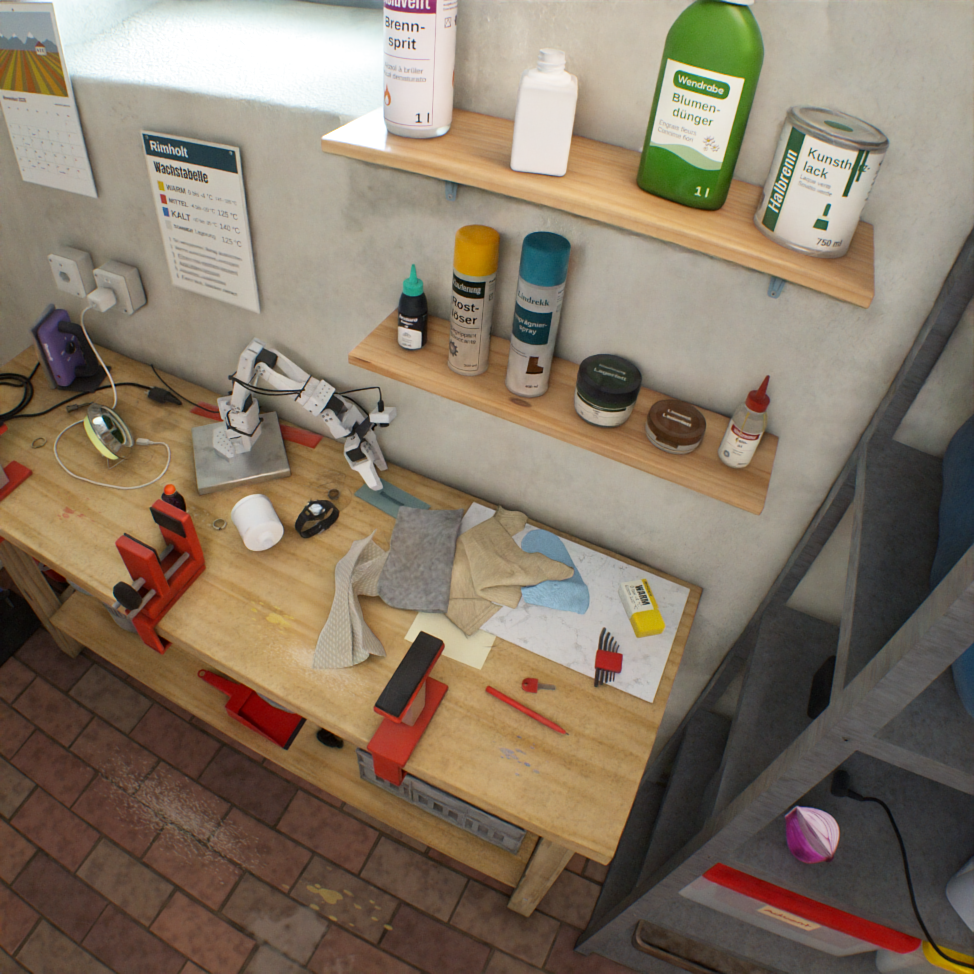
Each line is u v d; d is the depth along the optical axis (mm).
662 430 879
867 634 649
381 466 1286
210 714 1666
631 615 1128
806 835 821
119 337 1510
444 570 1148
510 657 1088
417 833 1514
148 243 1266
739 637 1237
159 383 1475
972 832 870
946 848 855
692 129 618
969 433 693
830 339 828
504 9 738
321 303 1169
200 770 1772
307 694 1020
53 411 1396
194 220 1153
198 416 1411
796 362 865
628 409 902
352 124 772
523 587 1153
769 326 856
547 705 1036
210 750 1812
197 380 1480
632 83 732
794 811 851
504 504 1299
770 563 1105
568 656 1092
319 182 1010
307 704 1009
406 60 681
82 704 1863
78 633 1781
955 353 761
